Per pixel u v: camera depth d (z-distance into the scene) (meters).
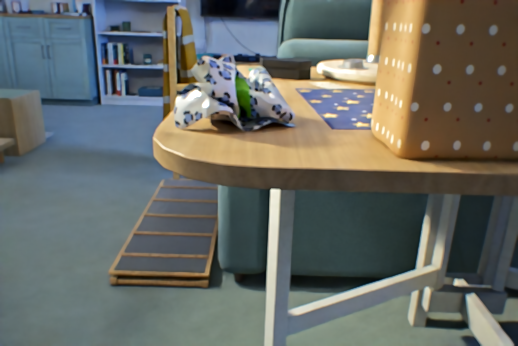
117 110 4.042
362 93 0.758
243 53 4.392
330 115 0.582
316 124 0.533
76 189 2.232
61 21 3.879
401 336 1.260
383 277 1.437
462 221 1.350
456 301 1.194
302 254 1.394
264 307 1.369
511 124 0.399
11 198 2.105
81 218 1.922
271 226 0.882
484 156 0.408
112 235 1.784
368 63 1.022
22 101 2.711
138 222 1.777
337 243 1.380
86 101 4.170
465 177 0.380
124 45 4.155
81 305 1.355
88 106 4.177
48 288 1.433
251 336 1.244
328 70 0.909
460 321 1.330
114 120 3.668
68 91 4.088
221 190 1.341
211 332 1.255
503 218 1.181
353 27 1.315
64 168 2.524
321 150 0.429
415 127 0.394
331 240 1.377
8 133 2.664
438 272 1.167
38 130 2.911
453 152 0.405
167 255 1.522
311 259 1.400
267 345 0.972
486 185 0.383
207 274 1.436
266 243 1.398
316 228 1.364
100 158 2.712
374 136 0.480
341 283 1.504
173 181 2.211
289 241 0.882
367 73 0.845
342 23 1.309
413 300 1.291
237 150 0.423
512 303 1.422
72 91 4.087
